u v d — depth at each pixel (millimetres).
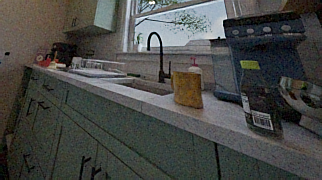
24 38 1644
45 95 909
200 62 816
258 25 393
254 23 401
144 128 367
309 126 232
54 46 1618
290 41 346
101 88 495
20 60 1581
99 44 1653
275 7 667
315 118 226
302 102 232
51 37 1887
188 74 368
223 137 233
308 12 580
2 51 1472
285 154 185
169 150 310
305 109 231
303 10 568
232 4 859
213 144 256
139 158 345
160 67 904
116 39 1451
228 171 232
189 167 276
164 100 391
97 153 446
